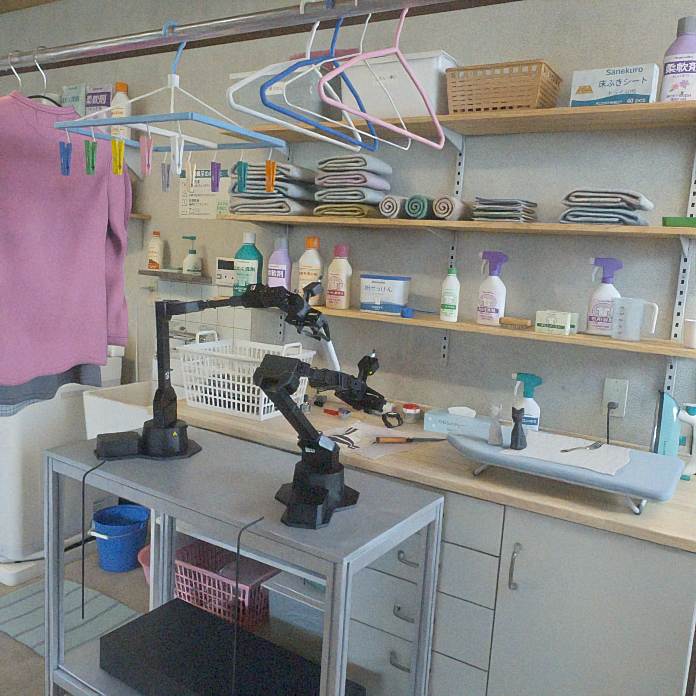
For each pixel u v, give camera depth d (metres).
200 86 2.877
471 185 2.281
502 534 1.747
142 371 3.235
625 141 2.015
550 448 1.843
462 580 1.810
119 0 3.086
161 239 3.085
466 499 1.782
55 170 1.550
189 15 2.873
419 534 1.868
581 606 1.645
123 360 3.300
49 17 3.357
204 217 2.930
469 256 2.308
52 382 1.709
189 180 1.462
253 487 1.721
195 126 2.913
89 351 1.663
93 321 1.665
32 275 1.542
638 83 1.772
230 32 1.208
